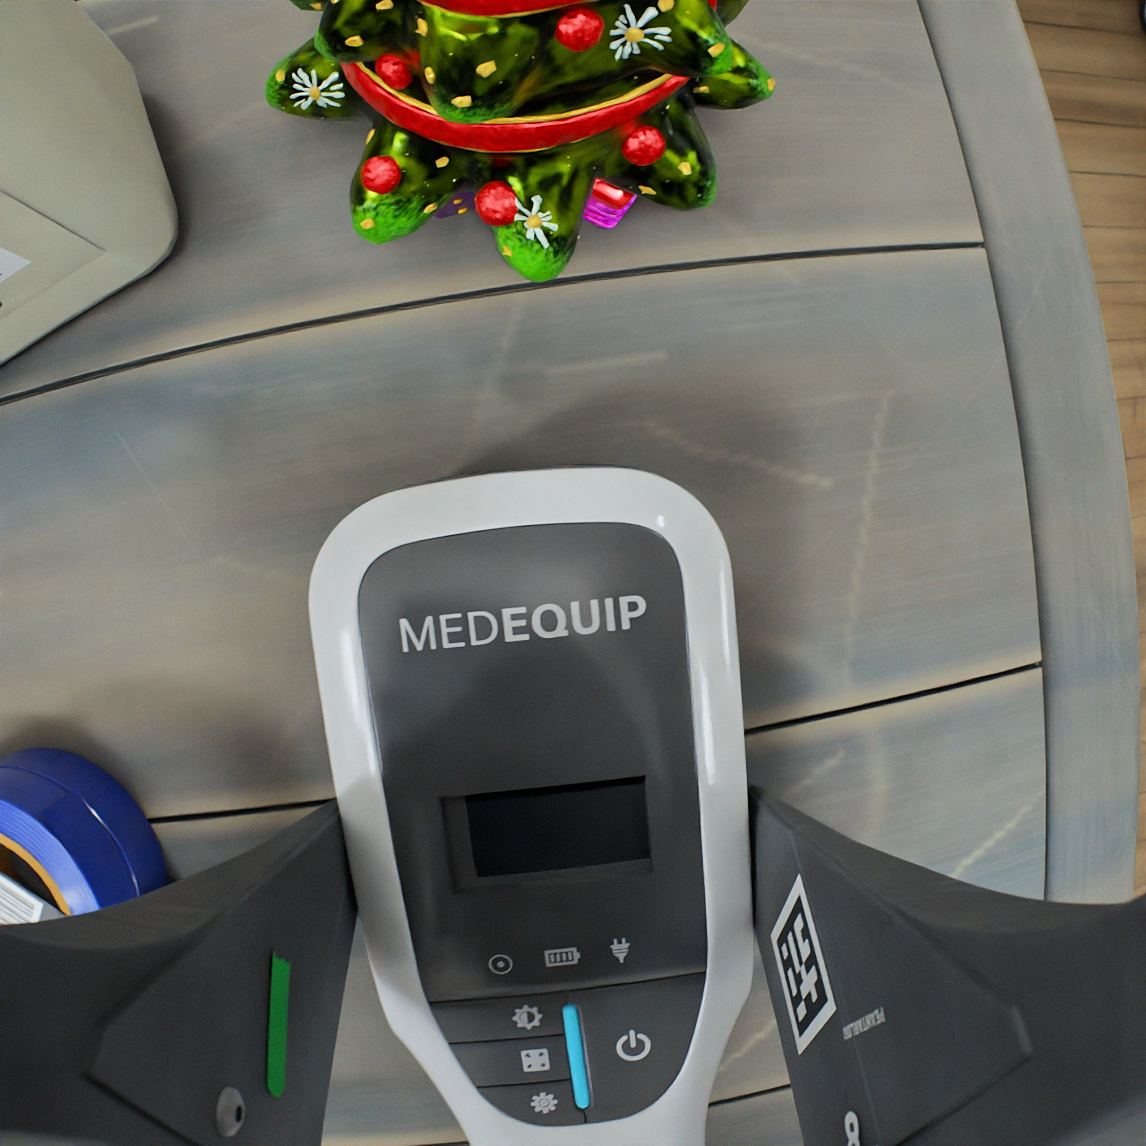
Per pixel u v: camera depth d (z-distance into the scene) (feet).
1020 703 0.630
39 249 0.401
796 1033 0.366
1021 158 0.599
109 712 0.568
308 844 0.364
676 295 0.585
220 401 0.562
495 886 0.416
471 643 0.403
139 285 0.549
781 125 0.582
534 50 0.331
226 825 0.582
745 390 0.594
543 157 0.417
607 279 0.581
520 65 0.335
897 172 0.592
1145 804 3.844
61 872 0.461
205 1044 0.235
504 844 0.417
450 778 0.406
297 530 0.573
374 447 0.574
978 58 0.591
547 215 0.435
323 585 0.403
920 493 0.611
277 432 0.567
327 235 0.560
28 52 0.313
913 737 0.623
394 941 0.413
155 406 0.557
